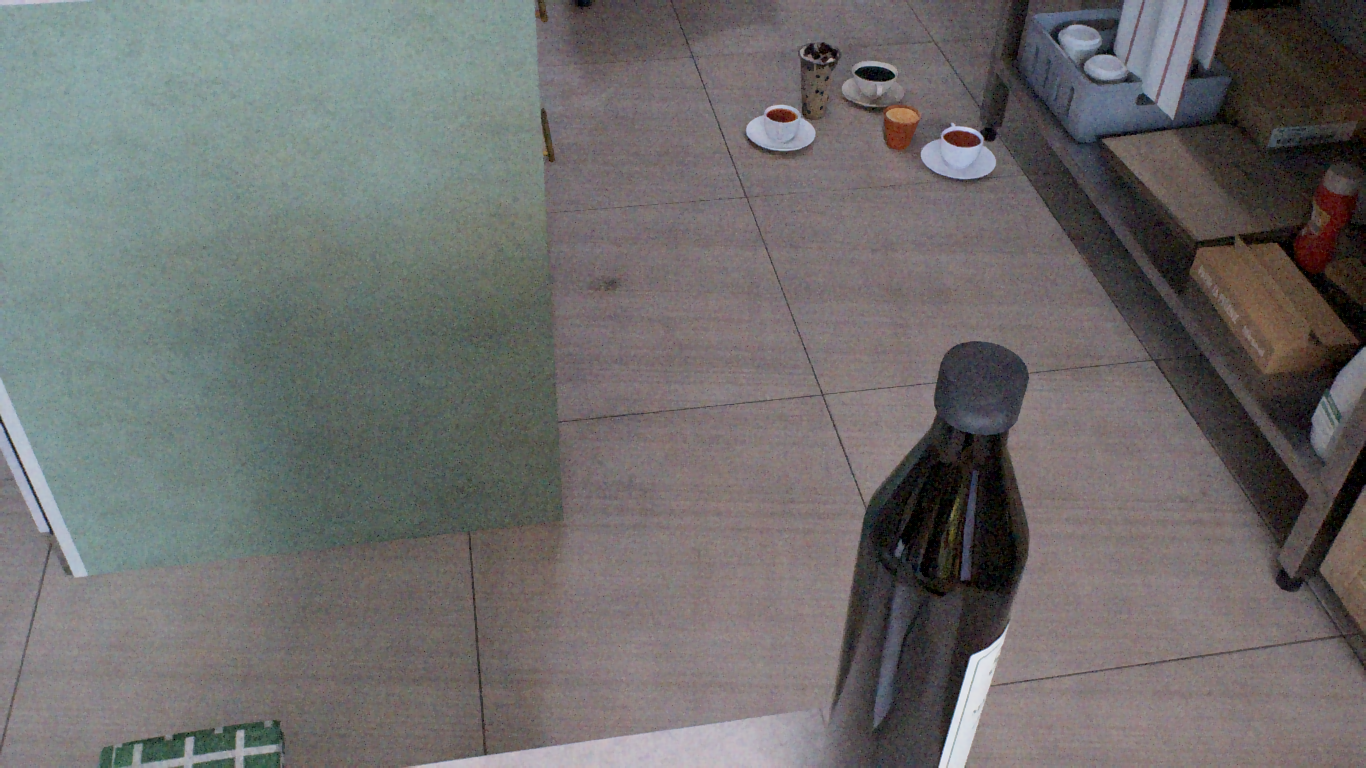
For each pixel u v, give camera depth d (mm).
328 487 1795
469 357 1684
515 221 1556
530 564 1863
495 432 1782
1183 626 1810
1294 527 1812
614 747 619
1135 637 1794
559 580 1842
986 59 3065
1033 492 1998
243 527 1817
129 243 1481
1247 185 2251
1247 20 2605
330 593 1813
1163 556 1907
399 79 1406
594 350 2224
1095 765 1639
